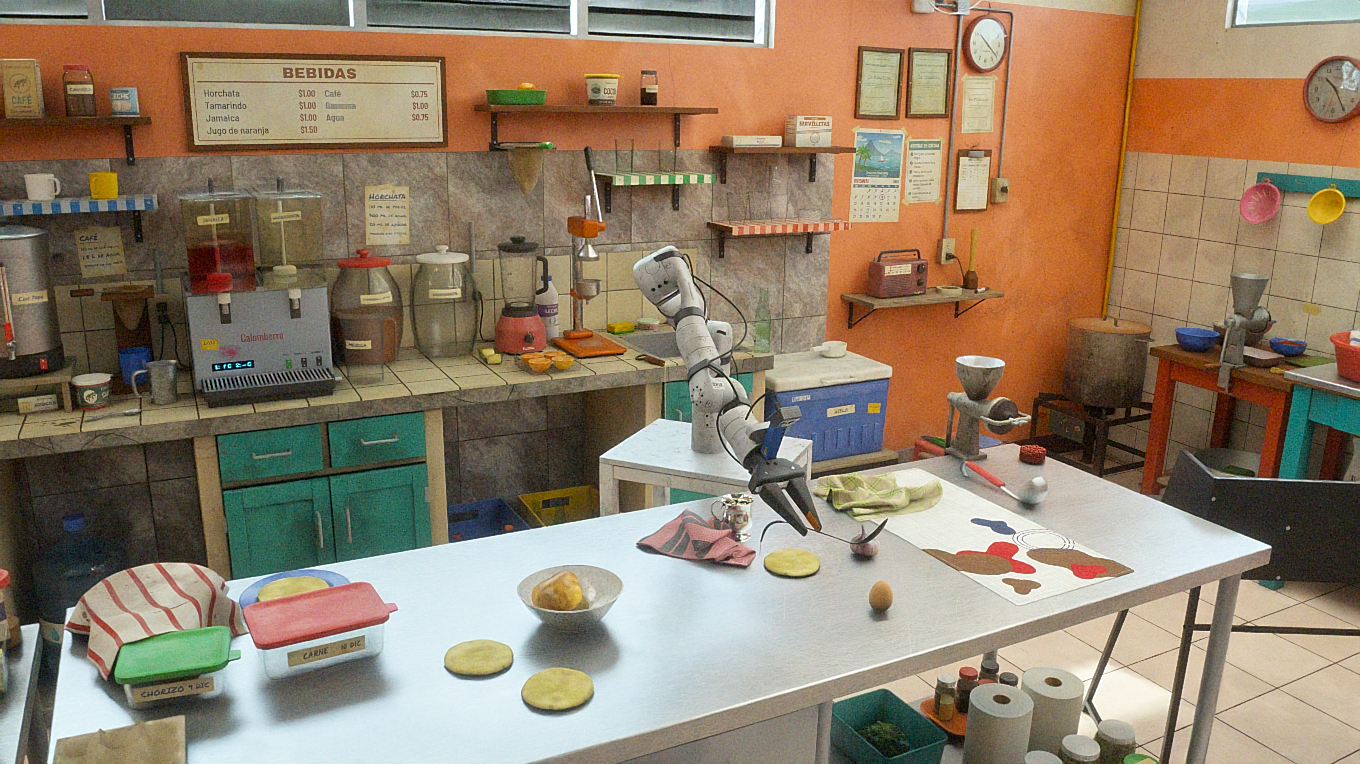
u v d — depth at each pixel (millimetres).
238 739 1388
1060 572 1944
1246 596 3816
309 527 3055
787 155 4208
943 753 2504
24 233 2711
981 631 1722
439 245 3500
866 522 2175
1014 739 2329
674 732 1456
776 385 3797
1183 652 2360
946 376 4909
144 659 1463
